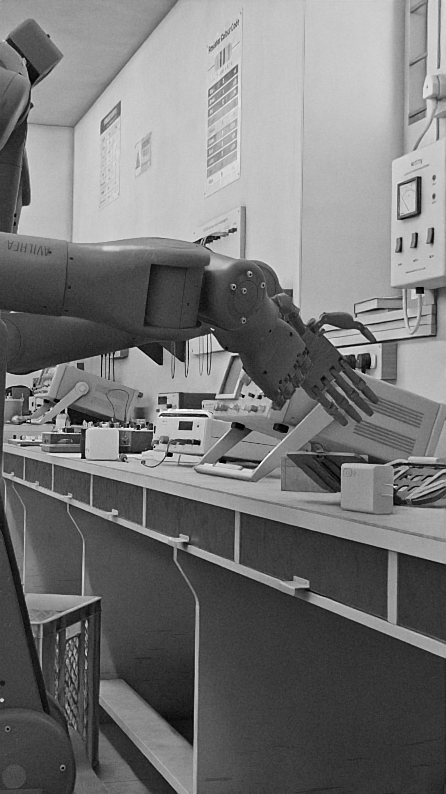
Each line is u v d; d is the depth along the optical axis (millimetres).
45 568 4413
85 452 3079
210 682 2263
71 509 3316
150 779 2831
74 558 4446
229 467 2321
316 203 3327
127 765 2941
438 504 1685
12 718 1529
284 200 3451
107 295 1250
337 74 3350
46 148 6631
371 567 1416
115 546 3352
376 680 2364
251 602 2289
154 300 1265
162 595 3390
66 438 3859
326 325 3098
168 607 3395
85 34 5033
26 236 1253
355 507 1525
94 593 3333
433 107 2472
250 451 2774
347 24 3361
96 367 5961
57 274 1234
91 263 1244
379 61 3389
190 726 3318
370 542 1374
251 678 2287
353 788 2347
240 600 2282
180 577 3407
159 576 3388
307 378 1797
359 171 3367
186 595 3411
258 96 3687
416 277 2433
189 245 1287
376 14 3387
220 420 2731
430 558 1234
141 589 3373
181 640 3406
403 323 2690
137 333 1271
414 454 2289
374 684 2363
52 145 6641
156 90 4909
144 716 2937
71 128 6673
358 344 2928
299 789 2314
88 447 3065
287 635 2310
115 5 4670
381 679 2367
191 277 1267
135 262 1244
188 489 2096
